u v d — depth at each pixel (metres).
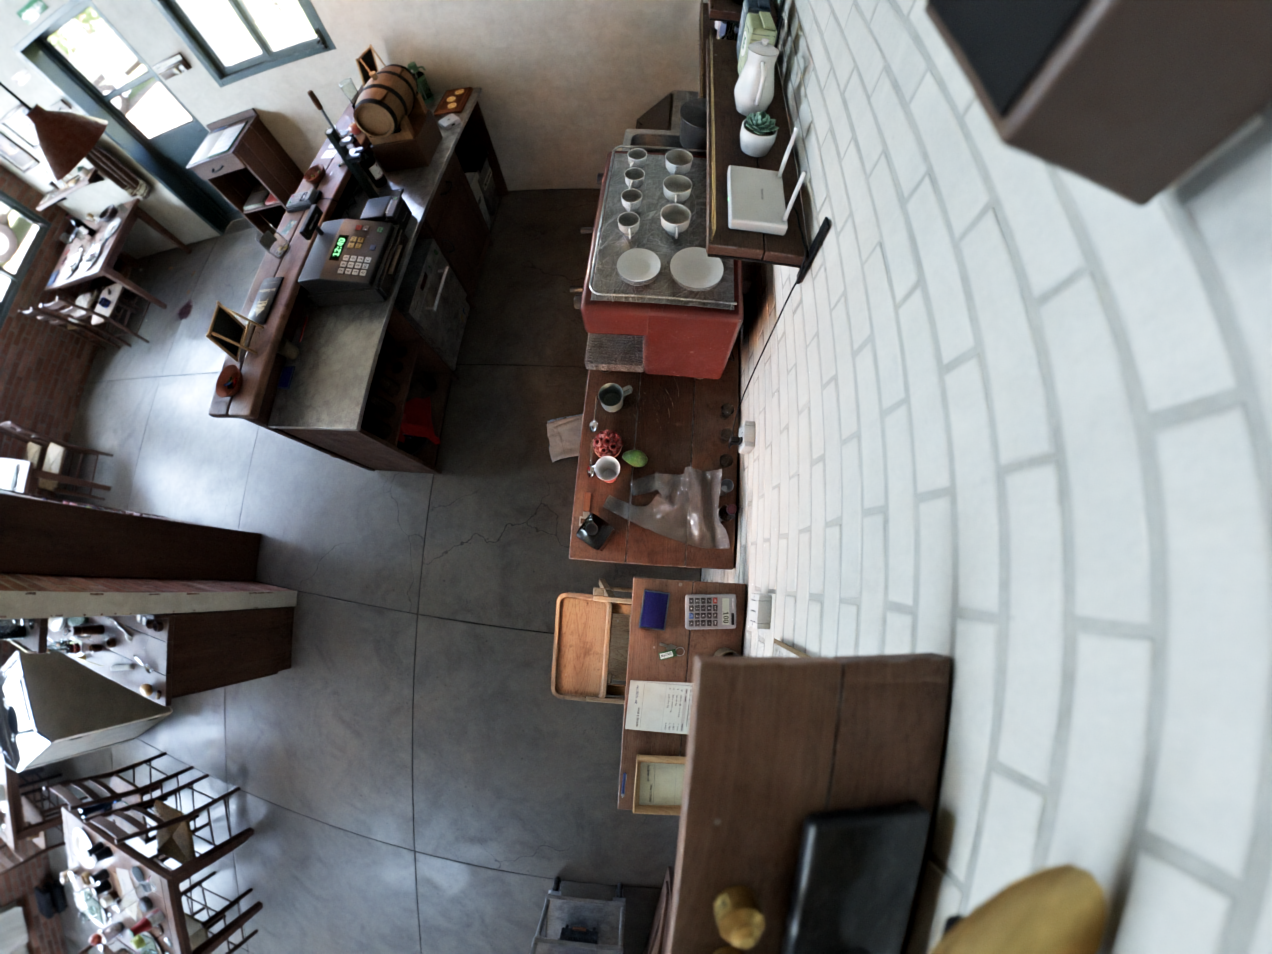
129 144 1.692
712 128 0.815
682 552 1.430
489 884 1.932
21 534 0.864
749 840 0.312
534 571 2.297
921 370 0.437
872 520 0.542
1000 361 0.307
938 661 0.341
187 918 1.362
